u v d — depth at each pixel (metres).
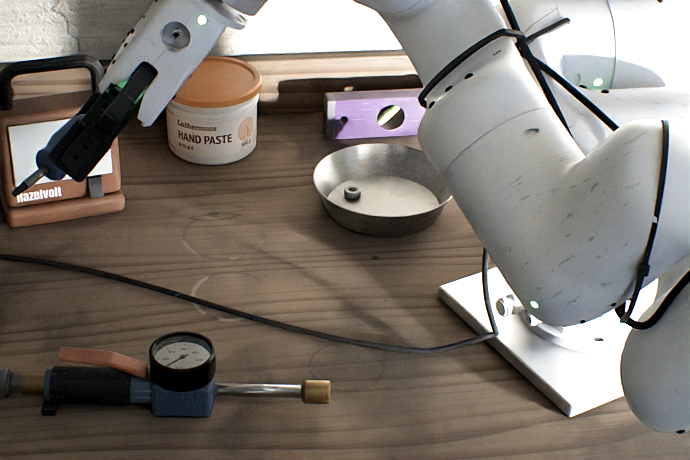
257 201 1.342
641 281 0.744
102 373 1.041
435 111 0.804
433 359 1.128
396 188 1.367
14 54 1.441
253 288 1.210
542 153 0.779
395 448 1.030
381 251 1.270
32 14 1.419
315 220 1.315
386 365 1.119
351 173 1.379
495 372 1.116
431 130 0.807
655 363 0.812
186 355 1.038
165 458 1.011
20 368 1.099
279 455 1.018
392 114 1.463
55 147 0.948
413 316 1.181
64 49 1.447
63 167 0.954
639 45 0.979
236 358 1.120
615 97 0.930
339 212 1.283
